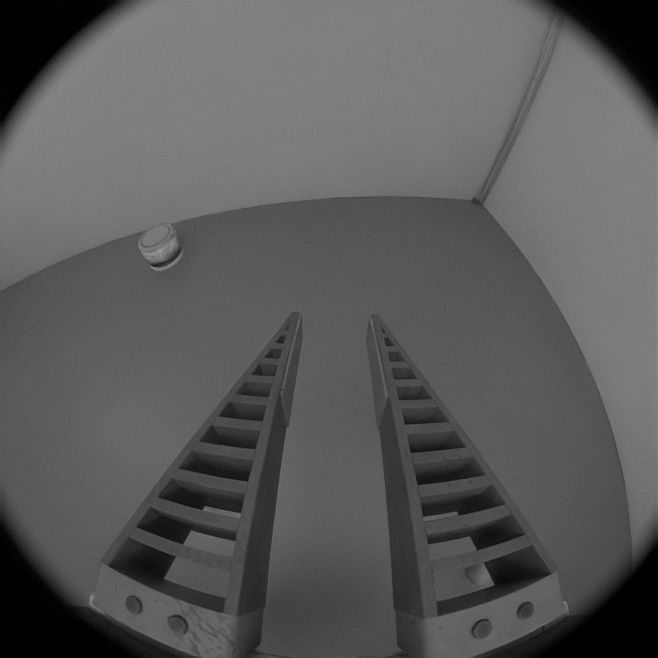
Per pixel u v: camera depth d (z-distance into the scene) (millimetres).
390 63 323
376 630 182
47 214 333
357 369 386
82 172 315
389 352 101
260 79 316
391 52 301
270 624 180
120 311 398
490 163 568
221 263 472
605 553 188
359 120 434
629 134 179
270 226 535
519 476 305
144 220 492
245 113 369
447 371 395
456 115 436
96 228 443
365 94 382
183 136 365
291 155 479
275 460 71
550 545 232
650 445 224
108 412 303
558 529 246
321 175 542
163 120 319
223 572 217
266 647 155
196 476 52
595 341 397
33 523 150
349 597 214
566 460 313
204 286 441
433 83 364
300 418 342
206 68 264
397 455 64
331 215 569
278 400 78
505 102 393
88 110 219
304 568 235
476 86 363
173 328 392
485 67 316
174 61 229
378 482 304
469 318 453
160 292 427
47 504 186
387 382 85
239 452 60
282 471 303
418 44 284
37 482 198
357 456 321
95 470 250
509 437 340
